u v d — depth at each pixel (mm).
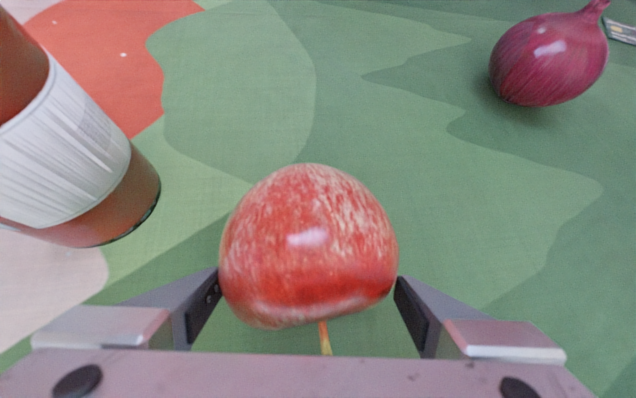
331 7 266
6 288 118
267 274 67
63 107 85
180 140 168
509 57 179
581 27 160
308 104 194
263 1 259
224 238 82
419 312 80
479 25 277
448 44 253
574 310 138
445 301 81
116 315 61
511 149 191
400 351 121
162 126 172
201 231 140
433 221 156
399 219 154
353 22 256
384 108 200
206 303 84
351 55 229
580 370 124
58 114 83
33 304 116
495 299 137
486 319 72
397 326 126
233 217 83
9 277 121
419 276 139
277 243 68
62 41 203
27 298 117
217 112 182
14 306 115
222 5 249
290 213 71
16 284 120
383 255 77
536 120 210
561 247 155
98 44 205
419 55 239
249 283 70
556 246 156
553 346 59
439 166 177
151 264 129
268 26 239
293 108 191
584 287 145
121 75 191
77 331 55
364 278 71
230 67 207
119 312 62
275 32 236
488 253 149
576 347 129
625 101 234
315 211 71
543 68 166
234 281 73
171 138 168
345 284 68
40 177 85
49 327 56
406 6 282
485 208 164
